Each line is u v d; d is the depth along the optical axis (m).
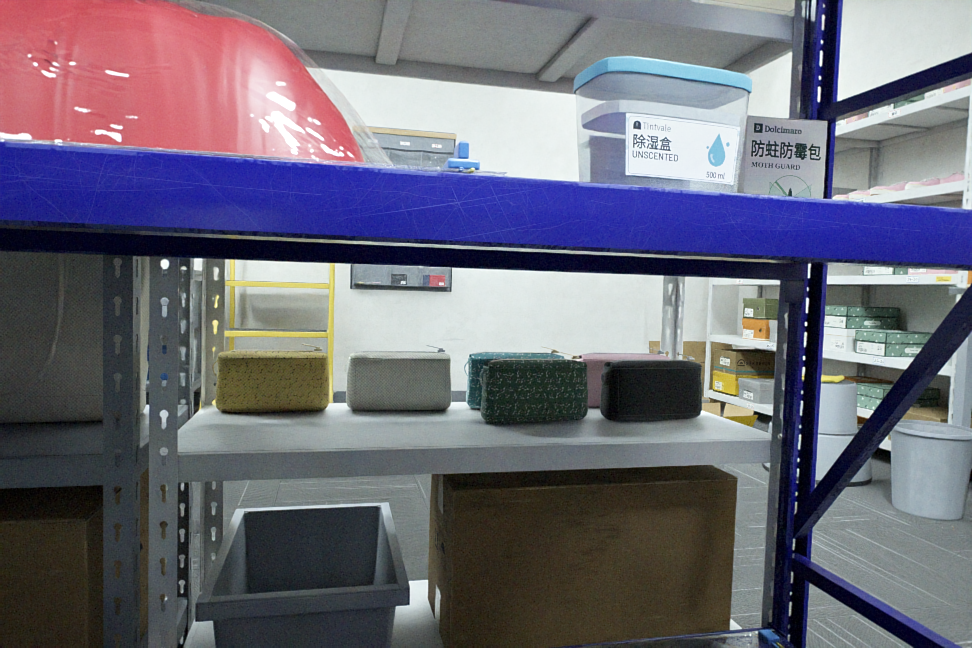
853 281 3.160
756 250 0.508
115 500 0.987
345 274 4.100
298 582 1.316
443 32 1.170
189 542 1.266
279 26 1.165
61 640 0.881
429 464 0.986
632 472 1.223
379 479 2.537
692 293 4.641
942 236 0.547
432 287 4.223
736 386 4.118
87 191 0.403
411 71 1.322
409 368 1.263
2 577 0.862
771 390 3.881
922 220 0.541
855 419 2.717
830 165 1.059
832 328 3.329
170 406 0.898
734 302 4.720
